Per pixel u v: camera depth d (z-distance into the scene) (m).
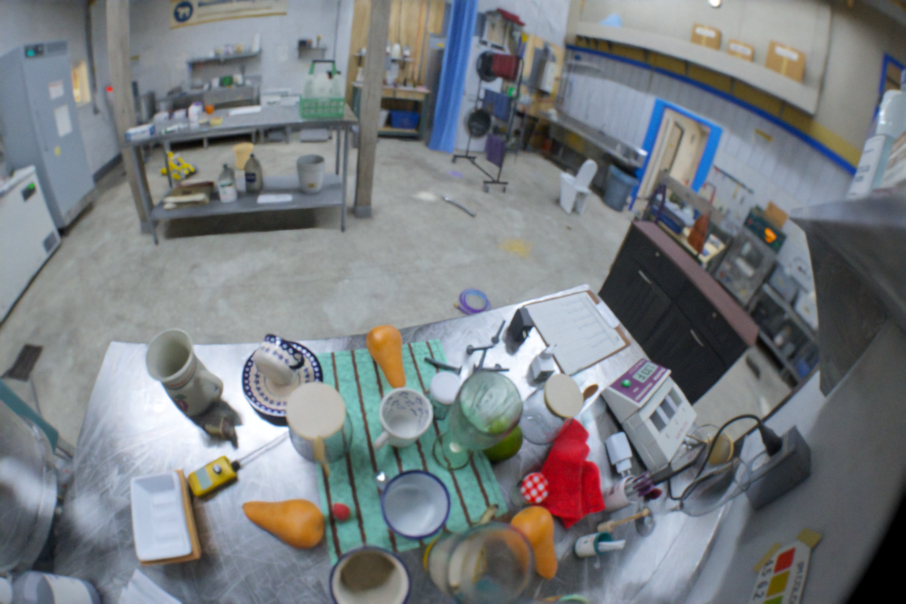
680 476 0.267
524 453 0.378
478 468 0.357
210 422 0.345
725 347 0.651
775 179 1.437
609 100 4.393
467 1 3.355
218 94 3.399
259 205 2.108
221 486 0.270
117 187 2.572
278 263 2.004
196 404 0.335
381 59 1.971
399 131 4.875
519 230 2.892
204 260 1.876
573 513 0.264
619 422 0.404
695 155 5.444
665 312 1.039
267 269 1.934
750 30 1.209
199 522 0.215
